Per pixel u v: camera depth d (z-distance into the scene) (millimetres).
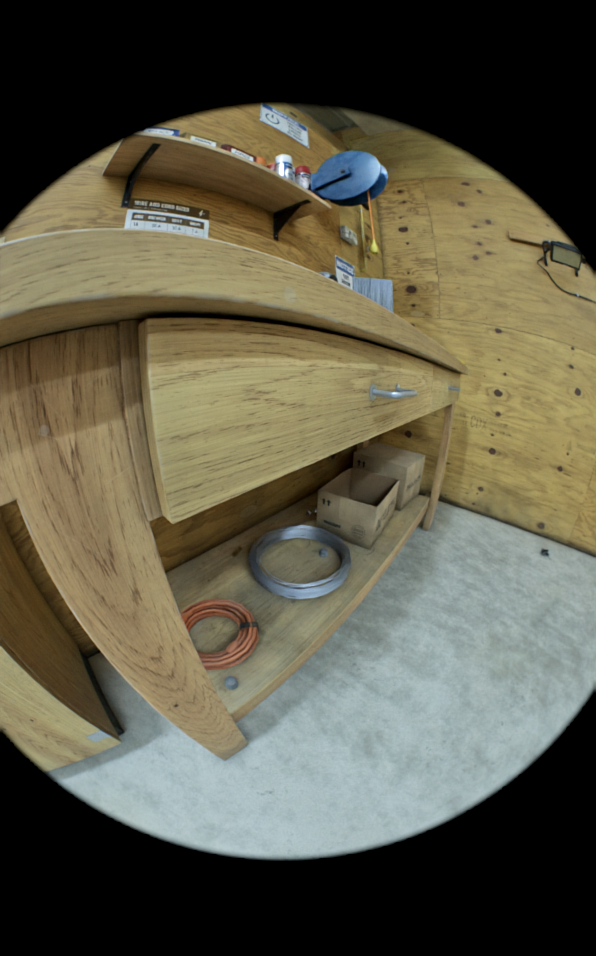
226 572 863
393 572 1107
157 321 122
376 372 328
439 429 1562
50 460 118
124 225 396
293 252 843
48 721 211
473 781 227
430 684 594
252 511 1101
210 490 186
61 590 134
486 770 240
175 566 876
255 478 216
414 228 1092
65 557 135
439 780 281
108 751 353
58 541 130
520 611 747
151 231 76
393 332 278
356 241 1050
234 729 385
